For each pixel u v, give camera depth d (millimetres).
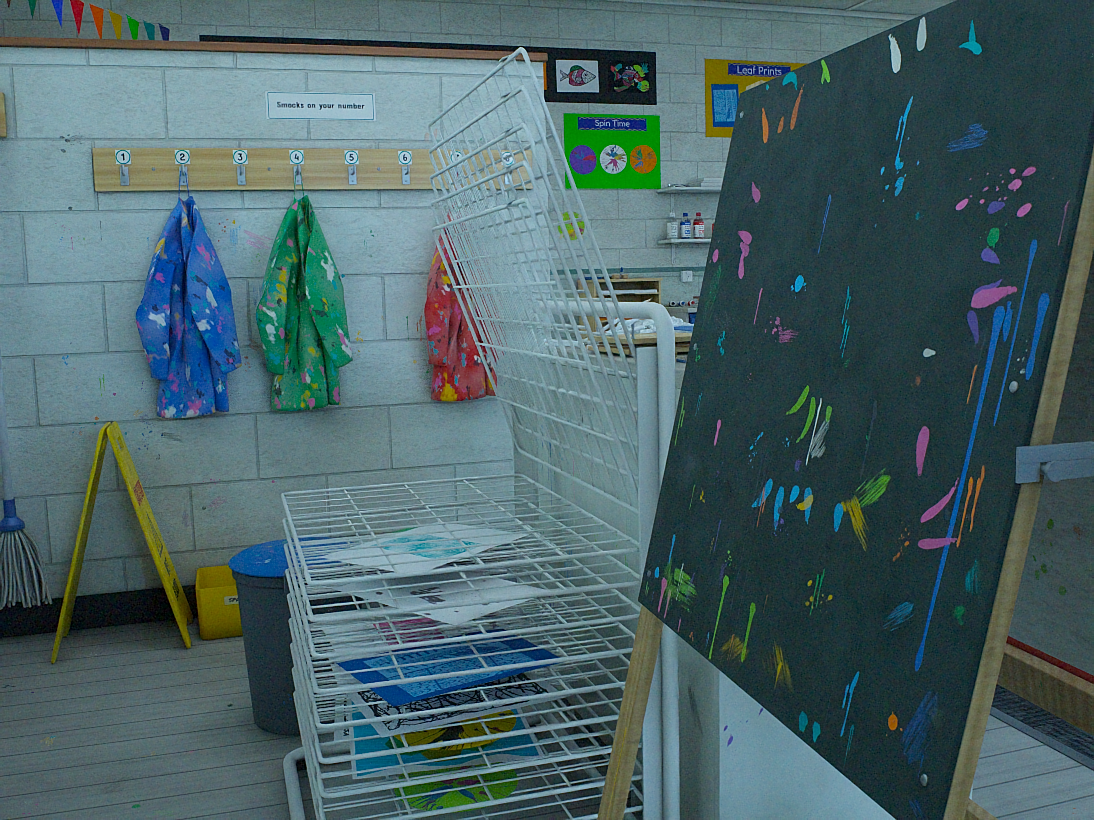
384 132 3094
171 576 2910
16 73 2787
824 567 885
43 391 2893
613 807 1254
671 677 1510
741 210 1174
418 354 3196
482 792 1602
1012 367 701
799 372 985
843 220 953
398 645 1409
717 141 7272
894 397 829
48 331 2881
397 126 3104
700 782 1572
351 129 3065
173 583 2898
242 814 1889
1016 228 720
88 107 2850
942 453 758
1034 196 708
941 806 695
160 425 2996
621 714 1277
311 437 3127
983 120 776
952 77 823
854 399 885
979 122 780
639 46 7031
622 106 7041
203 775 2048
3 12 5886
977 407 729
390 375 3177
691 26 7126
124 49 2861
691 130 7206
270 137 3000
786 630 927
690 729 1597
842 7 7362
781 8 7277
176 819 1874
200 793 1973
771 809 1540
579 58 6915
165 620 3050
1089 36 679
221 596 2858
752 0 7134
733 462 1087
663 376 1459
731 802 1518
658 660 1520
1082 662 1000
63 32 5990
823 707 849
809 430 948
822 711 849
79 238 2879
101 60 2846
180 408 2930
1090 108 668
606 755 1721
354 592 1497
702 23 7147
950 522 736
